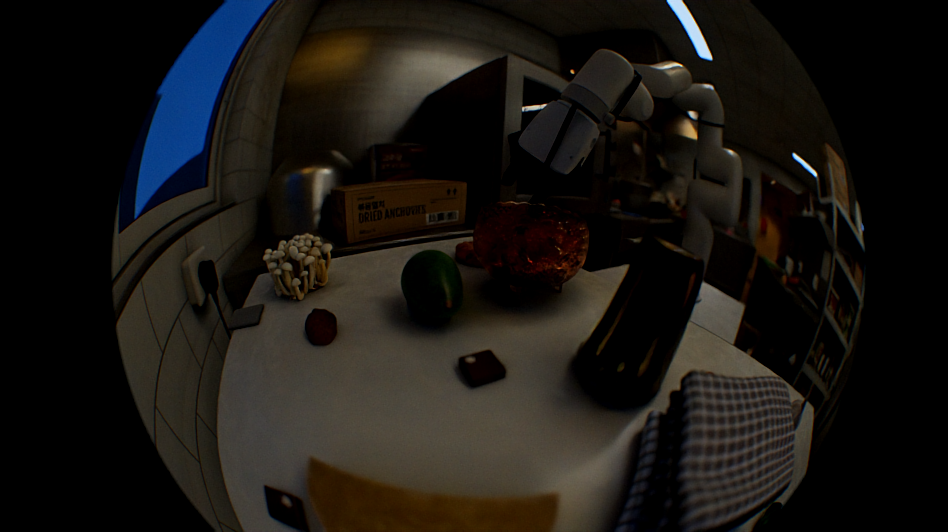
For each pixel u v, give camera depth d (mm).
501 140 684
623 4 494
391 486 80
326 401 148
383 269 393
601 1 561
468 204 893
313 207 611
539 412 167
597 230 1199
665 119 2138
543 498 79
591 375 179
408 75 950
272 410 116
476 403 174
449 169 966
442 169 1016
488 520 68
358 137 965
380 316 271
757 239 2583
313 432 117
